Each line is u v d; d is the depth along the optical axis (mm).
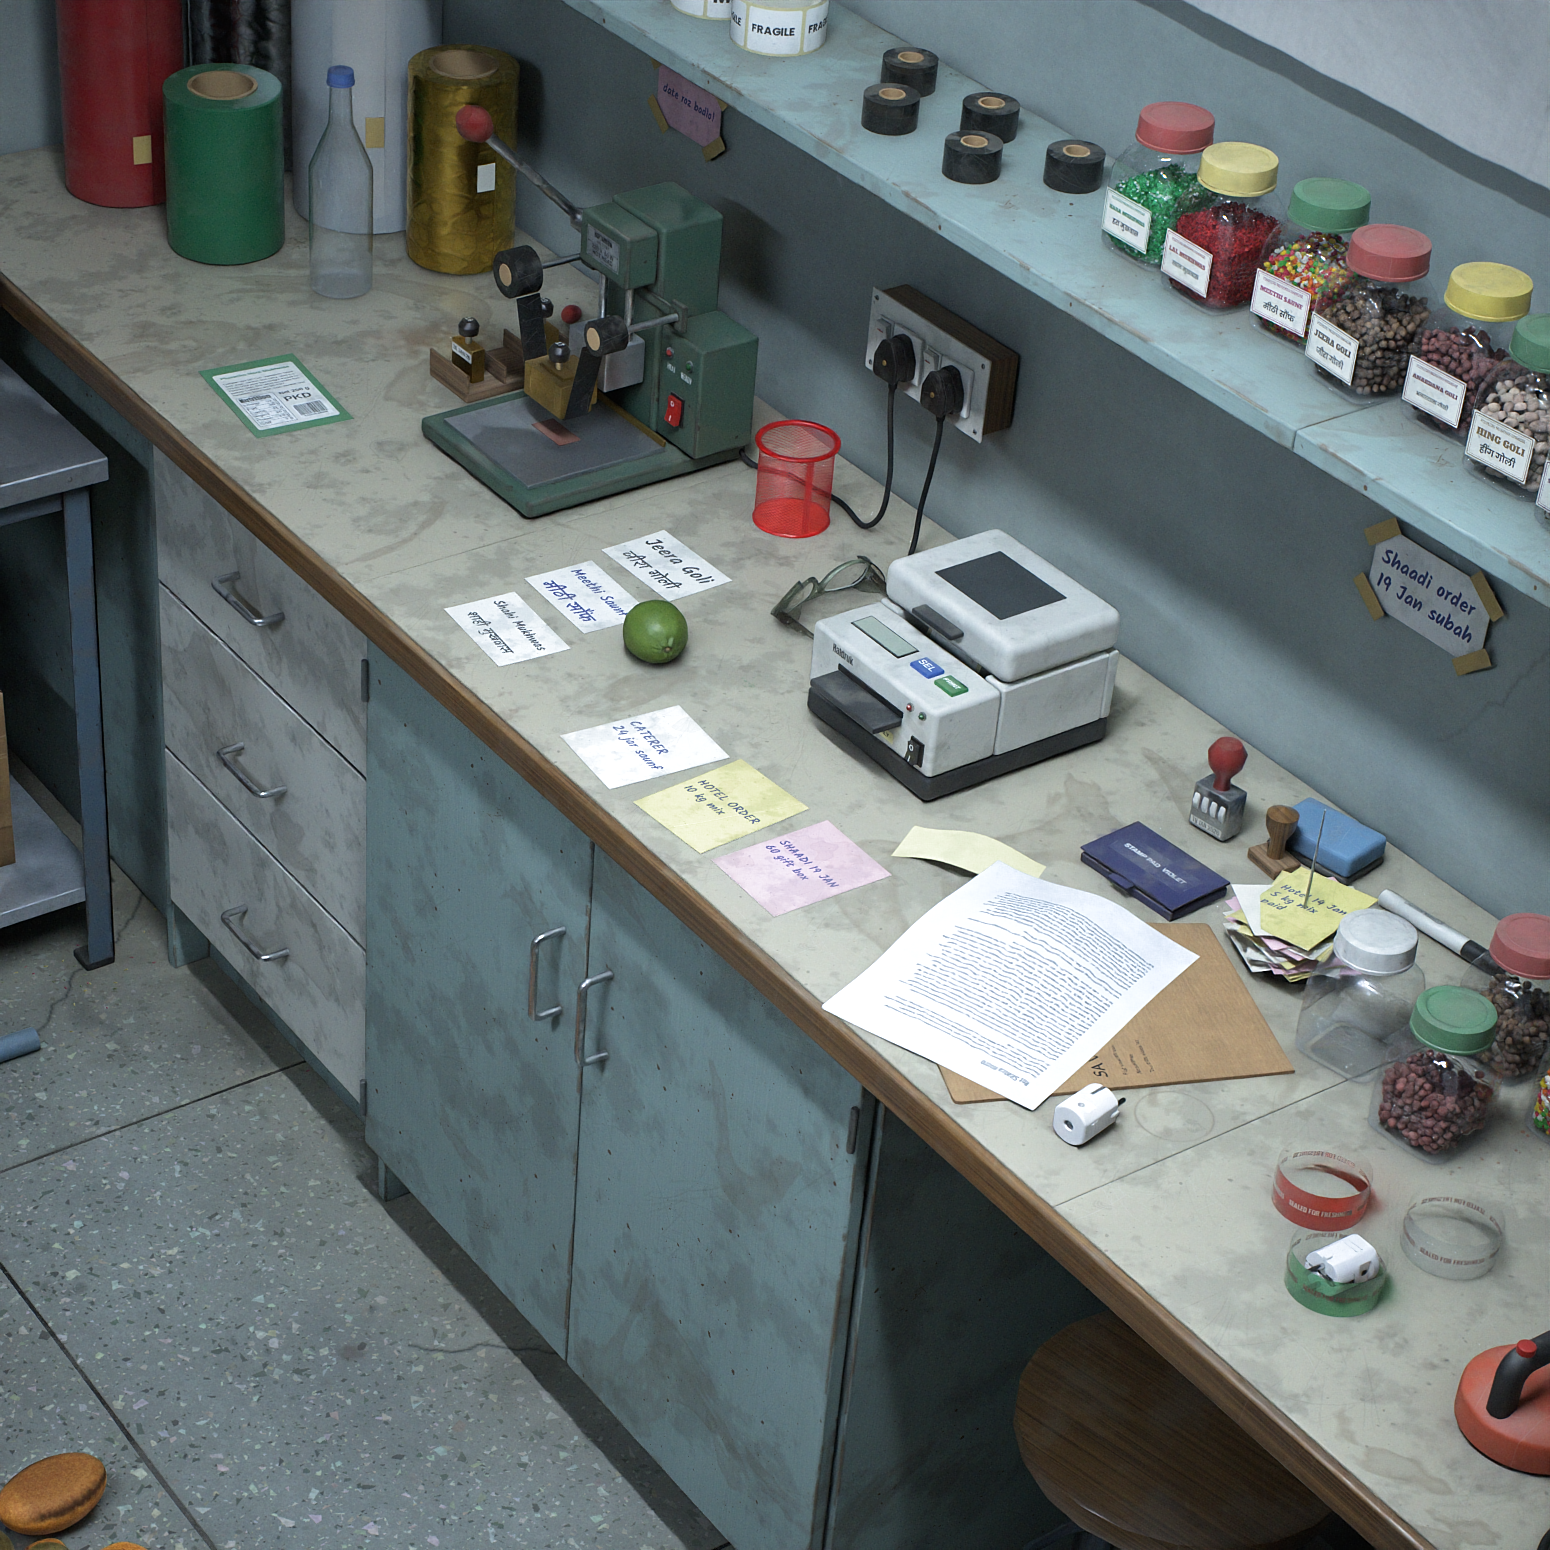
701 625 3453
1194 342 2917
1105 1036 2925
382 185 4113
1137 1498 3023
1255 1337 2638
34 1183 4001
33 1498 3526
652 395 3689
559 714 3312
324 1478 3636
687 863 3119
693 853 3132
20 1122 4089
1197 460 3256
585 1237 3517
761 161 3716
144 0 4036
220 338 3921
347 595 3485
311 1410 3717
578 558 3551
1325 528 3135
